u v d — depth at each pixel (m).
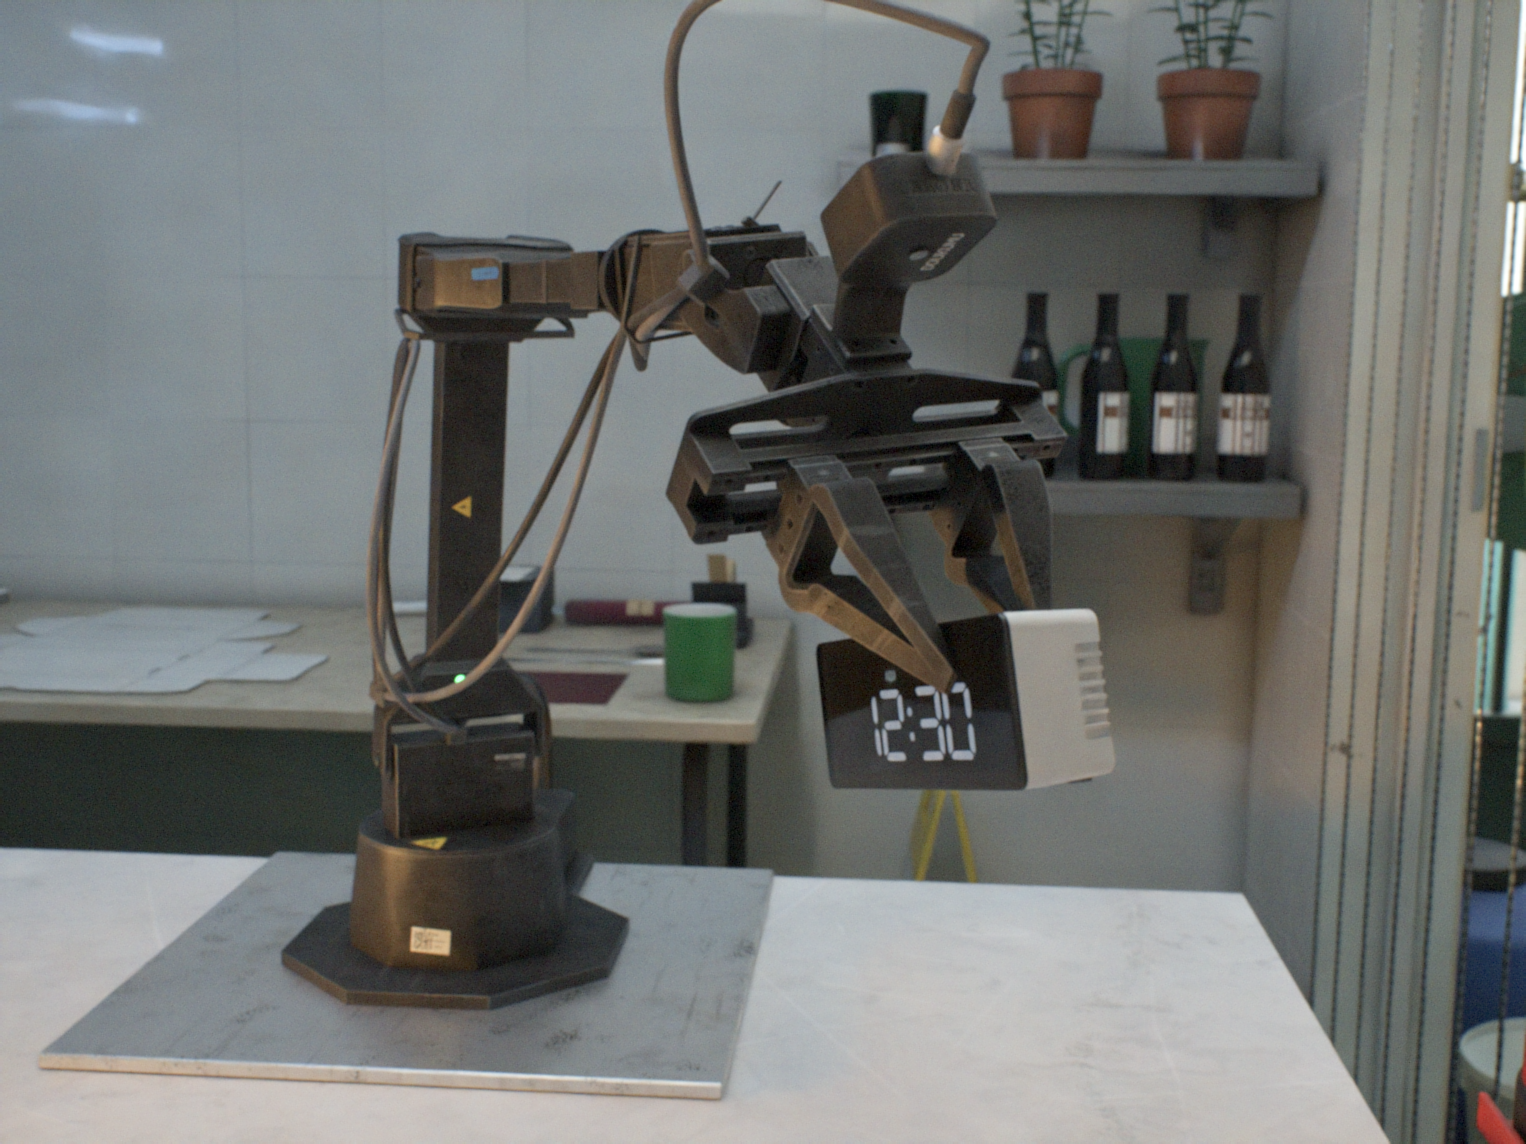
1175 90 2.163
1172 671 2.454
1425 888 2.025
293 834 2.585
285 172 2.452
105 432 2.523
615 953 1.114
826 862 2.530
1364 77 1.841
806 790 2.517
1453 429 1.953
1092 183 2.101
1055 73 2.152
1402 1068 2.044
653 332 0.864
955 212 0.594
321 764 2.567
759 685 2.017
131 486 2.531
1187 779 2.474
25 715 1.898
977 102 2.369
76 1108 0.922
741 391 2.446
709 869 1.304
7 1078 0.957
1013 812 2.499
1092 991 1.101
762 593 2.483
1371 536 1.975
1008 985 1.109
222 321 2.488
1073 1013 1.065
